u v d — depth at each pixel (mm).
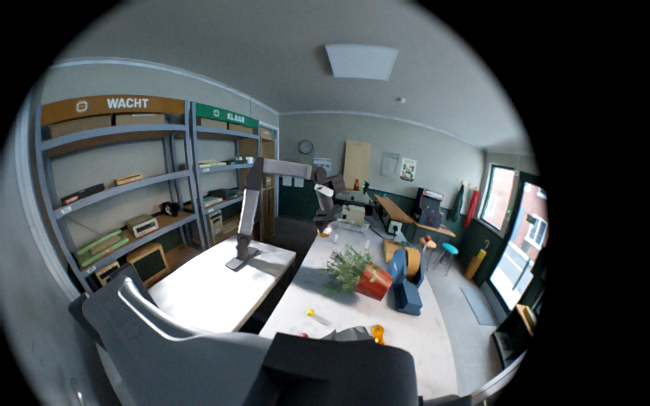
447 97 587
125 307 77
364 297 507
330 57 772
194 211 1277
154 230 997
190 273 659
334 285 541
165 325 66
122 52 336
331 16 317
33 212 203
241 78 1295
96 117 404
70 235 595
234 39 613
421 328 338
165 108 741
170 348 51
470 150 1156
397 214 942
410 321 375
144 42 357
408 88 848
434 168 1792
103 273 661
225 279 633
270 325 436
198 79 1118
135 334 57
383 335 359
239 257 735
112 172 818
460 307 1066
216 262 738
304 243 2734
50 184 377
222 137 1640
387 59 553
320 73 1117
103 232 859
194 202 1242
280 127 2922
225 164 1507
